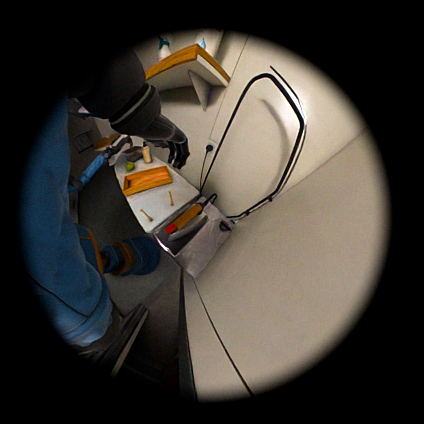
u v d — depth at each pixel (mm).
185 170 628
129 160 417
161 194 397
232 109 152
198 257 329
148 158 449
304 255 67
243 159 297
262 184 312
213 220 432
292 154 107
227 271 227
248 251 227
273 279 90
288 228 140
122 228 912
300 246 84
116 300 413
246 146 245
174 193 423
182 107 219
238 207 519
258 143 205
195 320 109
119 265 347
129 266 430
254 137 197
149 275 788
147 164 471
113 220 893
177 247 318
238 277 168
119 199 1064
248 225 378
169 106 230
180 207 400
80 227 145
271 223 221
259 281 111
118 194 1090
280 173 221
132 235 936
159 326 434
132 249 547
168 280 838
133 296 557
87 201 740
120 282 575
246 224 409
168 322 509
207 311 123
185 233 314
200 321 100
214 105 165
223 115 189
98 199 877
